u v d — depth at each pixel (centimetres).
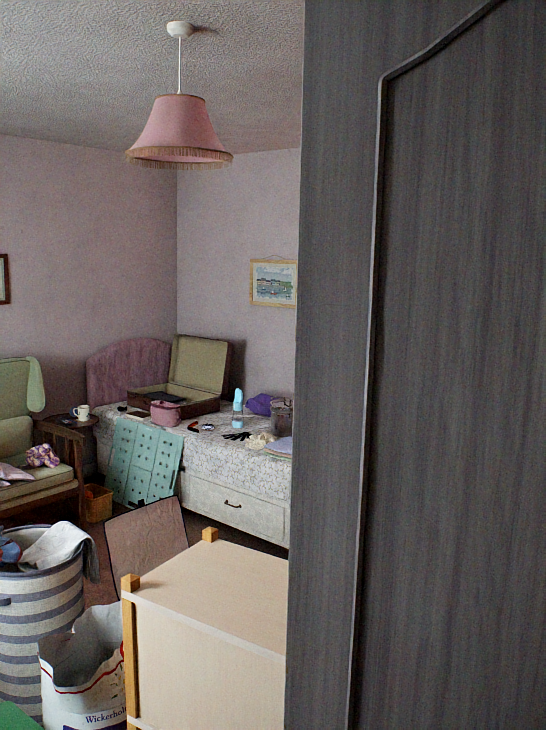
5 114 326.8
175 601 162.0
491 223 34.8
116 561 226.0
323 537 44.0
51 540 233.9
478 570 38.1
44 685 184.5
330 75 38.6
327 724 46.2
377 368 39.9
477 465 37.2
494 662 38.4
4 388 380.7
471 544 38.1
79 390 457.2
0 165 387.5
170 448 402.0
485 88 33.9
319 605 45.0
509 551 36.9
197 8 178.6
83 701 178.8
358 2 36.9
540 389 34.7
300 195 41.0
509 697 38.2
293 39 204.3
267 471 353.4
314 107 39.5
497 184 34.3
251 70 241.8
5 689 216.9
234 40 206.6
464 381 37.0
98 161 442.9
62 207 425.9
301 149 40.5
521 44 32.5
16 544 214.1
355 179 38.8
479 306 35.8
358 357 40.5
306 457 43.7
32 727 181.9
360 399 40.8
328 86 38.8
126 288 478.0
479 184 34.8
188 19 187.6
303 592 45.6
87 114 326.9
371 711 43.9
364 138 38.1
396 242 38.0
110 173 452.2
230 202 468.4
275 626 152.2
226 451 373.6
